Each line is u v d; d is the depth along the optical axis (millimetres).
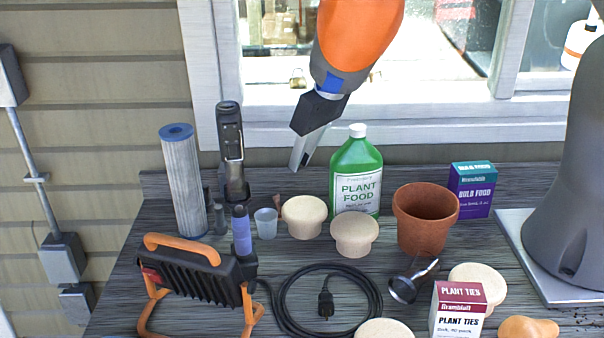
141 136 1131
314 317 853
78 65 1043
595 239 857
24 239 1282
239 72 1082
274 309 860
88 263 1337
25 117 1099
